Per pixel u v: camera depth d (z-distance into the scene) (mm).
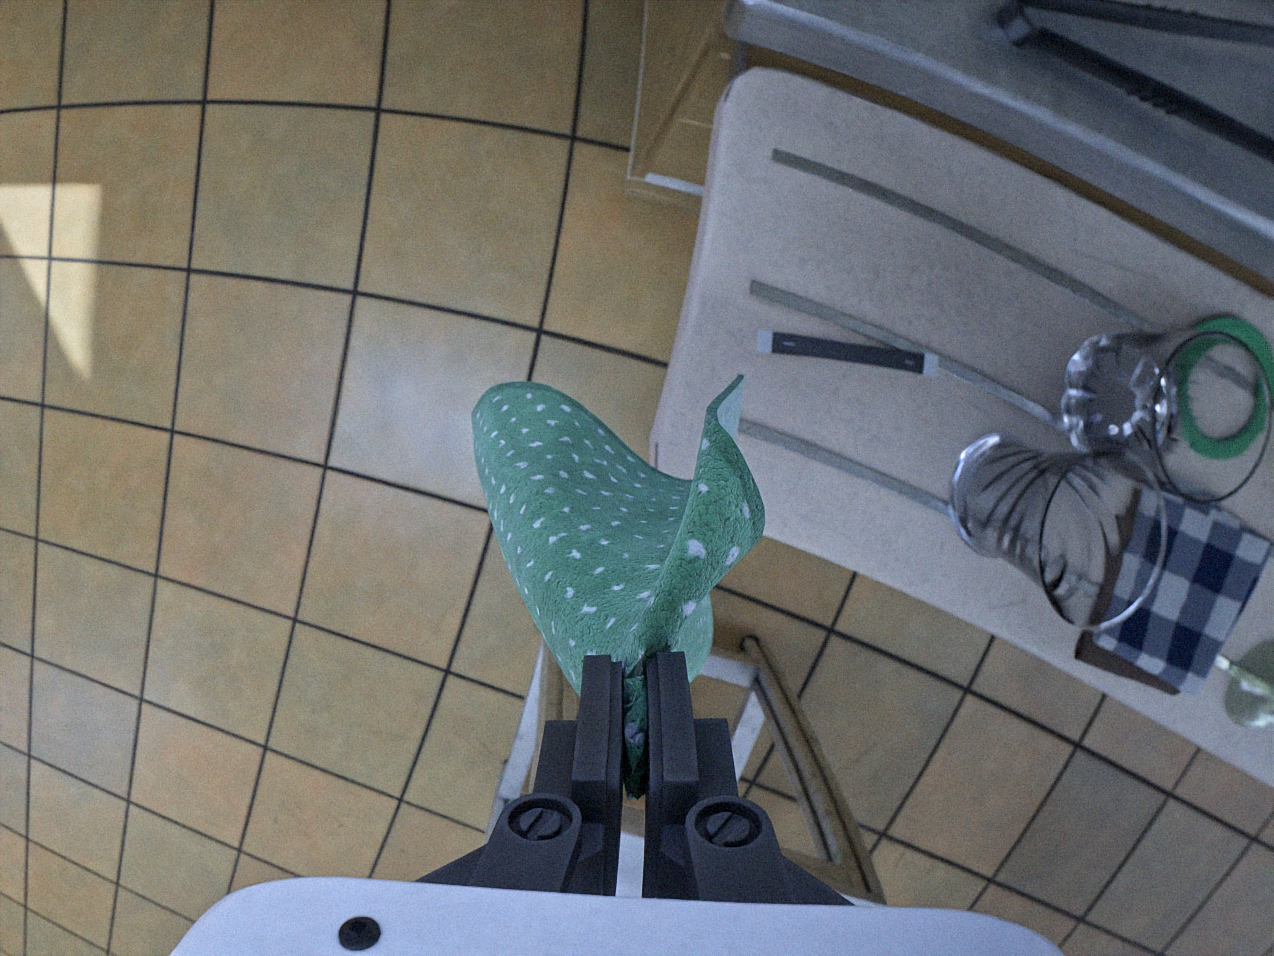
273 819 1647
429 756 1376
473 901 69
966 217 183
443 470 1160
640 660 111
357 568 1317
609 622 134
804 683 917
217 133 1116
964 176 174
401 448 1185
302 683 1474
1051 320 168
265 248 1166
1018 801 689
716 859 72
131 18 1087
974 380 212
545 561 164
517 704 1236
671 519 161
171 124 1148
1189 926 422
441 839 1427
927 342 225
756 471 313
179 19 1048
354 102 977
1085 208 130
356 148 1011
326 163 1047
